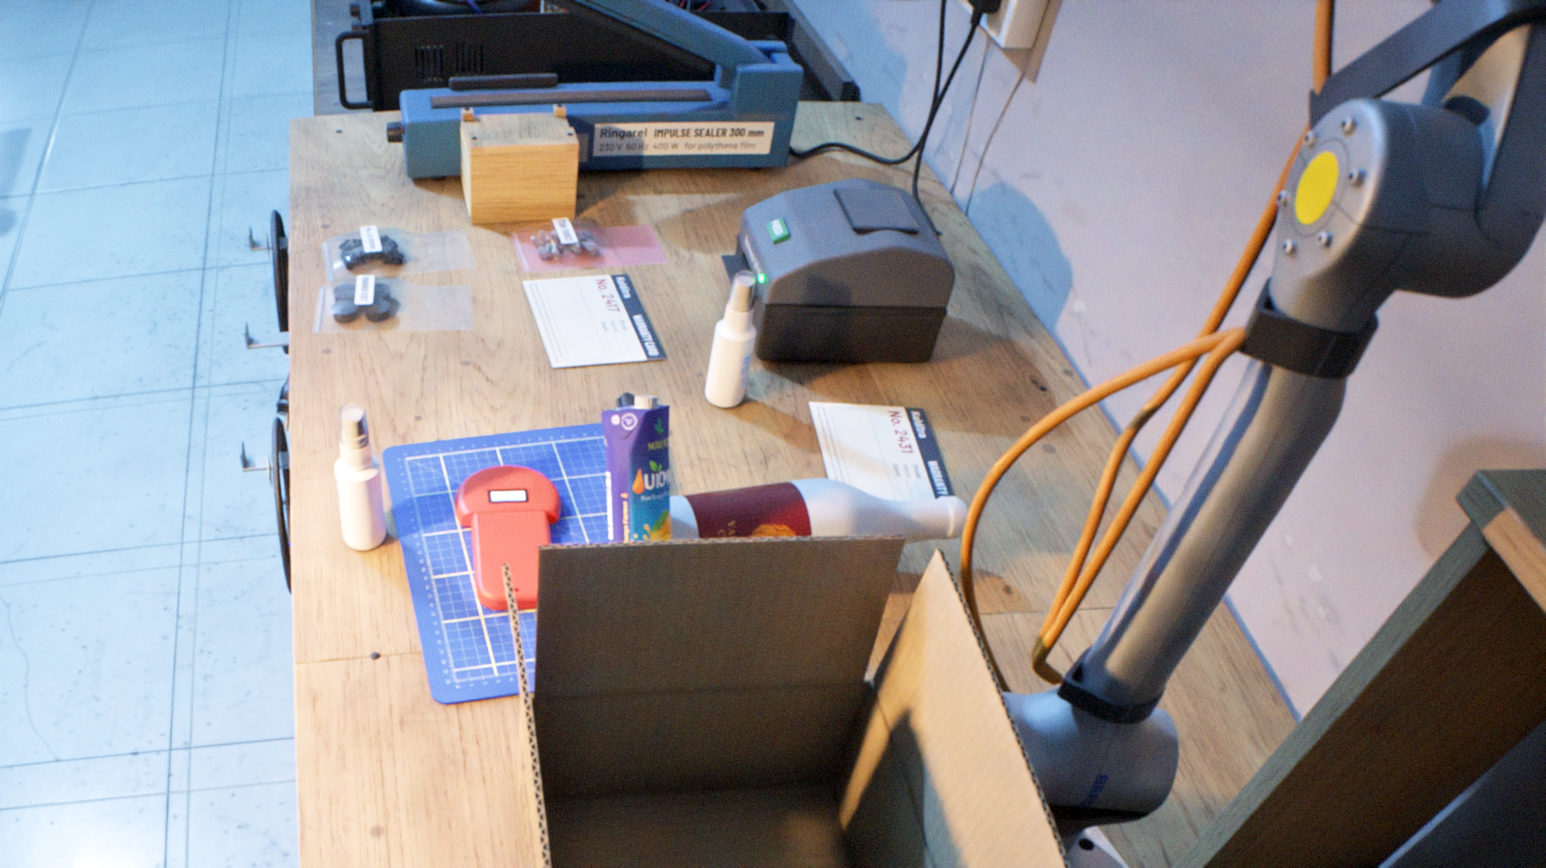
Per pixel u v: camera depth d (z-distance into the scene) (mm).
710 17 1437
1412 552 739
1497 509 477
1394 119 366
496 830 799
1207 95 865
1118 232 1013
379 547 945
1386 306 730
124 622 2067
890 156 1339
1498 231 371
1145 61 932
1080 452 1031
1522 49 346
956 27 1232
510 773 824
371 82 1447
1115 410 1064
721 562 647
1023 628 907
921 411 1051
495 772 825
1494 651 571
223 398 2417
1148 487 511
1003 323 1143
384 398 1052
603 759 775
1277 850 740
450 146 1240
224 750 1913
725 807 805
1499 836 693
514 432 1021
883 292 1021
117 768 1893
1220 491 503
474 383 1065
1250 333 440
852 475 998
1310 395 448
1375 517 768
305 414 1039
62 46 3488
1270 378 454
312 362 1083
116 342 2537
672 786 807
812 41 1573
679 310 1136
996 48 1159
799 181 1294
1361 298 406
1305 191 403
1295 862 760
